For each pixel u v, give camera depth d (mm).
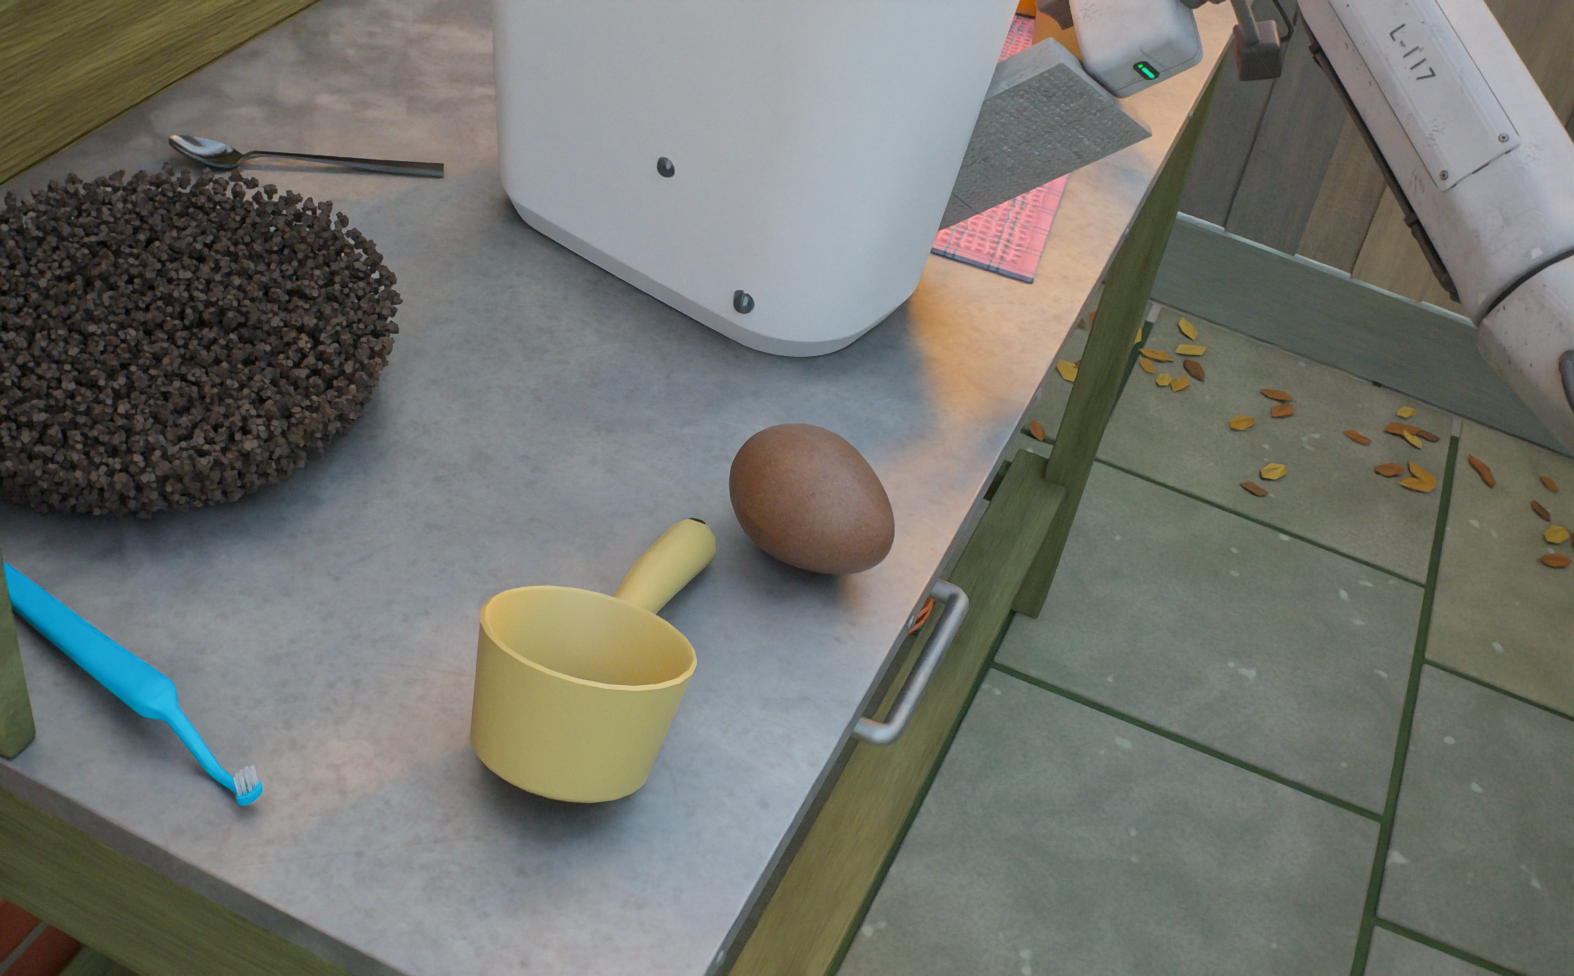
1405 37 723
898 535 783
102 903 684
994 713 1916
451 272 888
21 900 716
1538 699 2077
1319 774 1917
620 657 658
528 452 787
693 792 648
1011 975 1643
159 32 965
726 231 832
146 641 659
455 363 829
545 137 876
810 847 1474
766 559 757
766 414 837
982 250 985
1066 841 1786
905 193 820
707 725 676
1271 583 2168
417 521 739
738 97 782
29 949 1246
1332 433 2457
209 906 646
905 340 906
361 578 707
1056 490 1917
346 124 990
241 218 821
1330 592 2173
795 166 787
